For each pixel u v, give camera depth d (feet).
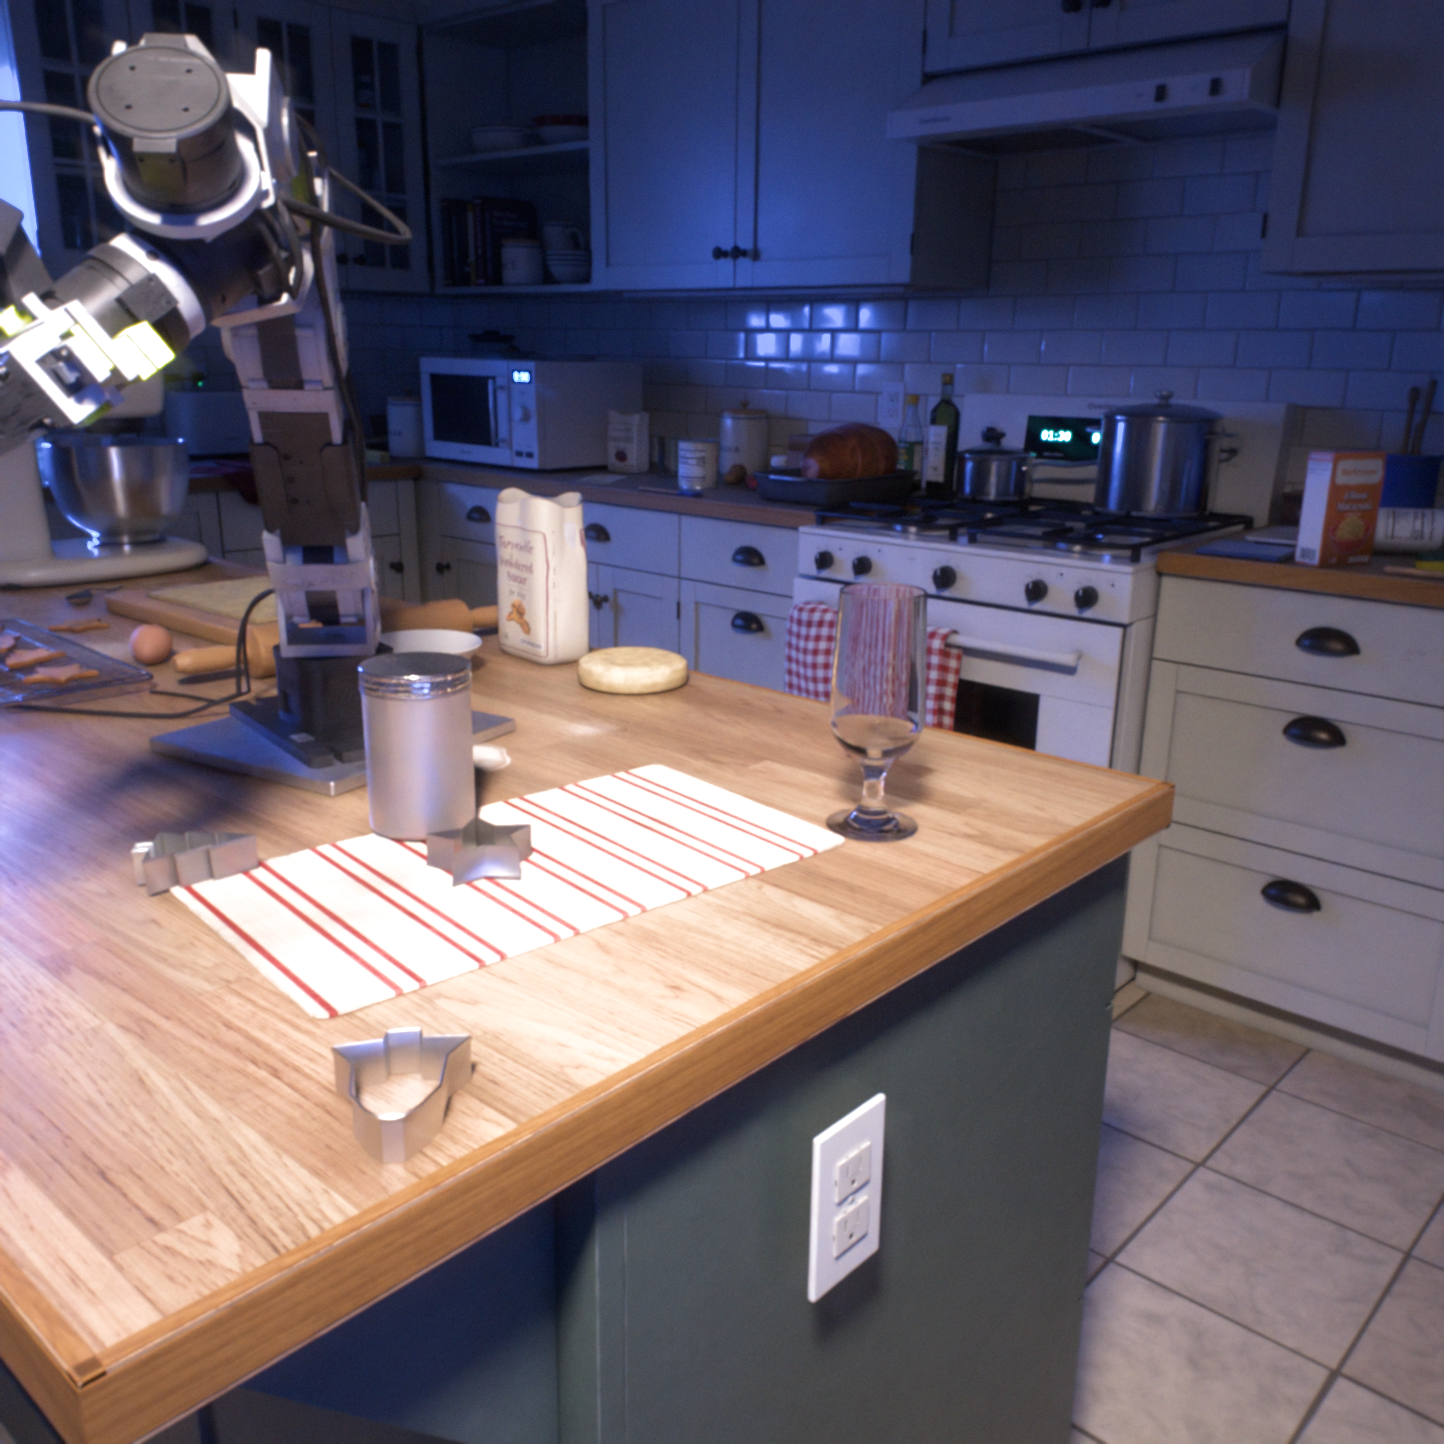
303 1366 1.968
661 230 11.147
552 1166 2.032
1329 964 7.652
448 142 13.142
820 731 4.060
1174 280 9.382
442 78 12.955
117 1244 1.744
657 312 12.769
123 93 1.986
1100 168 9.575
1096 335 9.837
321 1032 2.272
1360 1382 5.508
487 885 2.853
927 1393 3.354
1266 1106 7.480
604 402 12.209
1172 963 8.290
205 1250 1.734
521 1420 2.361
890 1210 3.020
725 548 10.142
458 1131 1.993
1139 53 8.204
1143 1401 5.387
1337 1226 6.469
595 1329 2.307
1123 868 3.657
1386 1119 7.372
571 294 12.875
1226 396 9.290
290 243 2.261
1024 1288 3.690
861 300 11.166
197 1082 2.120
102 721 4.068
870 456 9.992
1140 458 8.605
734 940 2.626
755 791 3.503
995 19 8.799
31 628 5.318
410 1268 1.854
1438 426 8.441
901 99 9.356
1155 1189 6.732
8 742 3.850
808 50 9.824
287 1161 1.921
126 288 2.150
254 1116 2.030
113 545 6.568
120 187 2.113
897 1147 2.987
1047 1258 3.772
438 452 12.722
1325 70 7.537
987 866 3.023
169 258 2.222
